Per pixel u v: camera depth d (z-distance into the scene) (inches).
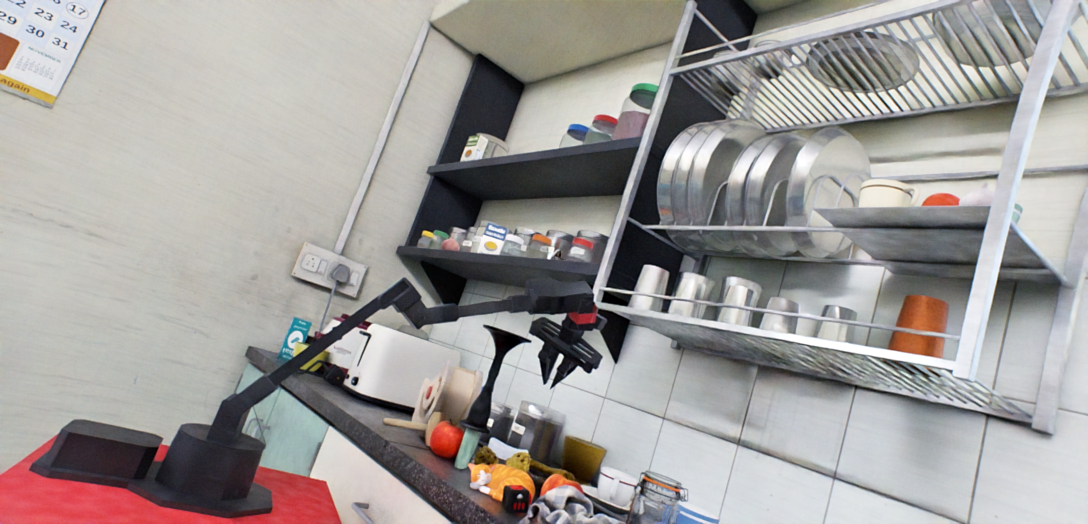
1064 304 38.25
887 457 42.72
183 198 75.57
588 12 76.45
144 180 73.21
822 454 45.92
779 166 46.54
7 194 66.86
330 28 84.39
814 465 46.06
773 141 46.84
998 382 39.74
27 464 34.86
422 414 56.69
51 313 69.25
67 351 70.22
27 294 68.11
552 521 33.69
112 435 35.95
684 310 46.79
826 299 49.87
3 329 67.36
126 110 71.88
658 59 77.54
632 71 80.72
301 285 84.10
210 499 36.19
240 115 78.62
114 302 72.28
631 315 51.72
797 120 58.52
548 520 33.70
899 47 43.32
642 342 62.53
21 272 67.75
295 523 37.88
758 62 50.00
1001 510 37.65
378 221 89.77
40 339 68.92
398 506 42.66
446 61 94.60
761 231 46.80
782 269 53.75
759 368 52.04
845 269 49.60
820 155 43.52
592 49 84.14
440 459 45.69
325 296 86.04
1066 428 36.98
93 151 70.40
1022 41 40.19
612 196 74.67
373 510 44.85
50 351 69.43
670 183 52.05
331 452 53.11
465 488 38.93
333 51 84.78
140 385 74.24
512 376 76.31
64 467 34.40
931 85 46.07
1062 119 42.91
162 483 36.19
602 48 83.09
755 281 55.30
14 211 67.19
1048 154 42.64
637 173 53.94
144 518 31.98
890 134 51.16
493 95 97.52
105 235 71.43
